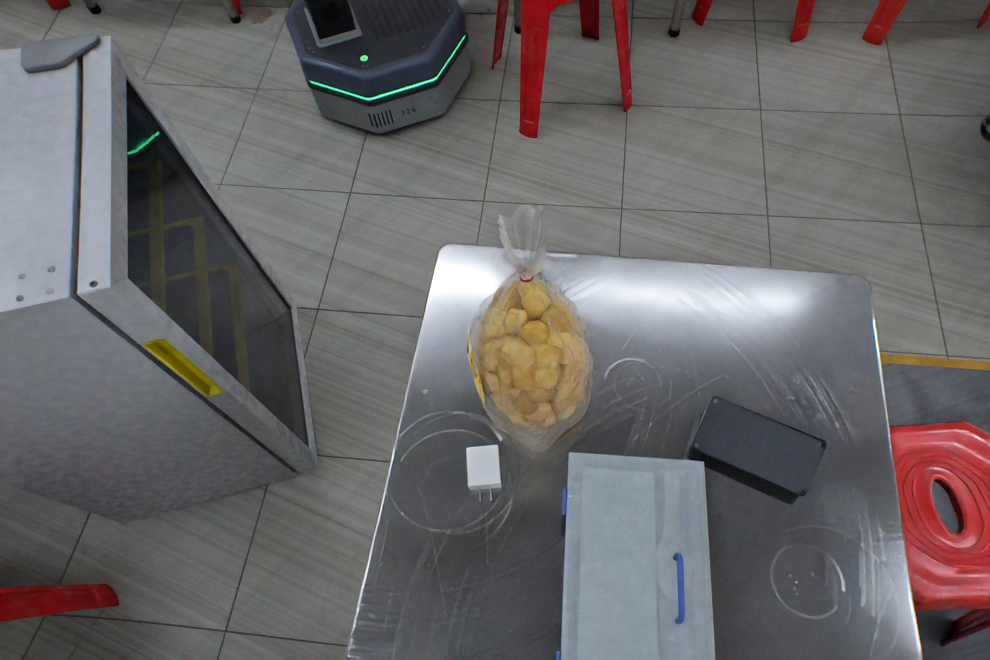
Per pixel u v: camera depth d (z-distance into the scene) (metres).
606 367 0.869
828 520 0.768
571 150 2.021
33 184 0.925
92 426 1.129
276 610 1.462
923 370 1.638
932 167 1.918
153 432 1.203
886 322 1.703
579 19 2.284
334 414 1.666
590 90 2.130
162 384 1.071
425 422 0.847
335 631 1.436
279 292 1.679
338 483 1.584
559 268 0.944
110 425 1.141
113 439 1.187
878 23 2.111
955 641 1.371
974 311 1.704
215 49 2.308
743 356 0.866
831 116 2.026
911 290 1.741
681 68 2.152
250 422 1.270
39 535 1.567
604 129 2.053
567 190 1.952
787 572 0.744
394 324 1.776
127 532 1.558
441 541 0.779
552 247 1.863
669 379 0.857
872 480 0.786
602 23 2.268
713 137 2.013
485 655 0.722
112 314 0.889
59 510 1.591
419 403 0.860
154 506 1.508
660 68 2.158
